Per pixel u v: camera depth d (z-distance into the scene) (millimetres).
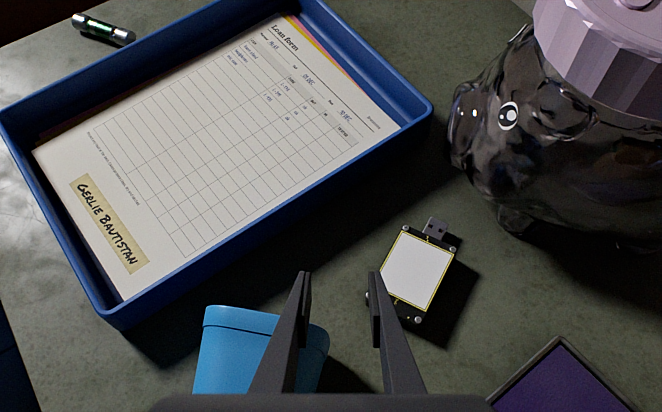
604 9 218
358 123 391
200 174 378
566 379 300
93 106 417
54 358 332
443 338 325
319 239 359
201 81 417
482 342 323
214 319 275
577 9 222
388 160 376
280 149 385
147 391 320
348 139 385
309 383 272
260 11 453
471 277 342
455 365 318
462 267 345
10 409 1210
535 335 323
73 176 383
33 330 341
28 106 394
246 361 265
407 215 364
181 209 366
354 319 333
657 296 330
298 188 369
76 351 334
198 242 354
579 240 349
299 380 266
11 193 389
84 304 347
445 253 335
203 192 372
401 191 373
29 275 359
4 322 1303
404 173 379
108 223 364
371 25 446
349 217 366
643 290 332
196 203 368
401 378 124
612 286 335
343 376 318
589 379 299
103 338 336
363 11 453
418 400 51
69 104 413
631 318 325
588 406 293
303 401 52
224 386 262
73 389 323
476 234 355
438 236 346
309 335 271
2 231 375
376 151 356
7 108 386
